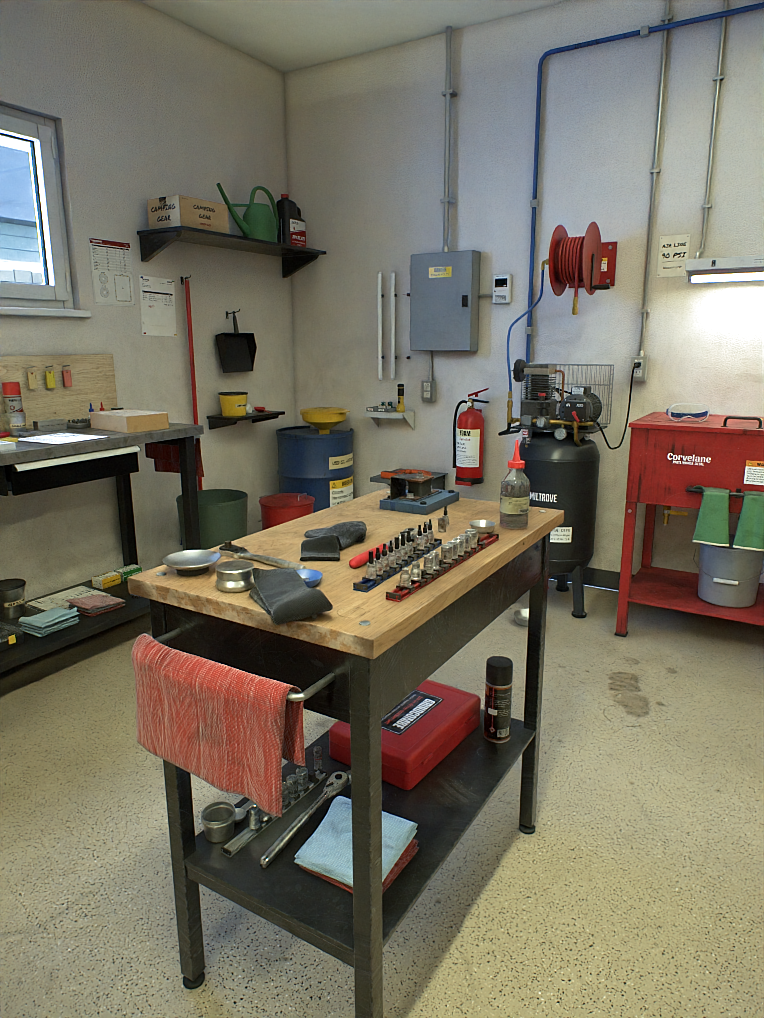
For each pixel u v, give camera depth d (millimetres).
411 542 1256
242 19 3309
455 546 1232
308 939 1170
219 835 1346
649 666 2729
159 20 3230
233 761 1039
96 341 3138
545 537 1621
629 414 3356
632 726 2306
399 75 3625
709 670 2694
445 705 1706
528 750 1756
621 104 3113
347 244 3982
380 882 1088
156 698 1105
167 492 3593
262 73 3832
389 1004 1344
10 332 2800
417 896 1224
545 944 1476
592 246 3024
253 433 4102
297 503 3691
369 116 3758
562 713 2388
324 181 3980
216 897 1604
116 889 1629
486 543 1357
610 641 2957
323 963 1433
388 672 1043
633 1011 1328
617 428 3398
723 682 2599
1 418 2786
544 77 3259
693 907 1570
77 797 1958
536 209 3395
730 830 1816
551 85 3250
